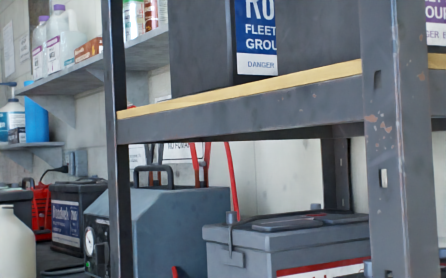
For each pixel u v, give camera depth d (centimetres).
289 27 71.4
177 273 123.5
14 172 348.1
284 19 72.2
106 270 133.8
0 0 365.3
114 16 99.5
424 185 48.0
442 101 50.1
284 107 59.4
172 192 125.8
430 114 48.7
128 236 98.9
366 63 49.5
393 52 47.1
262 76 83.0
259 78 82.7
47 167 294.7
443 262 75.6
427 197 48.1
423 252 47.6
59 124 277.8
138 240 121.5
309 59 68.3
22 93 246.7
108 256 131.5
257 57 82.6
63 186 186.2
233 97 67.2
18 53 334.8
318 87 55.1
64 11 237.7
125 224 98.7
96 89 237.8
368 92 49.4
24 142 278.3
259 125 63.0
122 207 98.6
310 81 56.2
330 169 120.8
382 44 48.1
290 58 71.3
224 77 81.4
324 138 118.3
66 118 257.5
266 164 144.2
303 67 69.3
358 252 90.3
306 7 68.6
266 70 83.3
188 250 126.9
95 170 240.6
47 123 273.7
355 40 62.0
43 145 266.6
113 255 96.3
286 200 138.0
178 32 91.4
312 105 55.9
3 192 153.3
